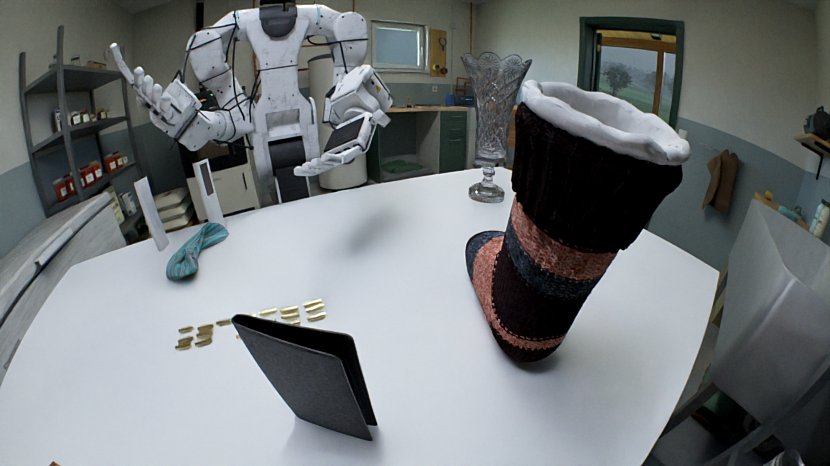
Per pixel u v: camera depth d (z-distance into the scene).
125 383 0.179
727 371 0.289
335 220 0.578
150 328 0.267
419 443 0.194
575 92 0.169
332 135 0.443
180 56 1.746
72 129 0.561
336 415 0.173
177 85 0.323
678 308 0.305
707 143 1.340
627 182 0.107
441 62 3.275
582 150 0.113
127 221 1.242
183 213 1.910
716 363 0.333
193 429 0.168
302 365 0.139
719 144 1.238
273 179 2.957
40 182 0.472
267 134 0.726
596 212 0.133
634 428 0.172
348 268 0.426
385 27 2.775
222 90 0.613
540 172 0.149
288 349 0.133
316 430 0.199
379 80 0.518
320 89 2.303
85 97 0.818
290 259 0.444
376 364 0.272
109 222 0.741
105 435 0.109
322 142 2.584
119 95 1.309
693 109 1.359
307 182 0.862
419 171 3.292
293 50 0.625
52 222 0.455
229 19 0.473
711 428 0.418
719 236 1.403
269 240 0.501
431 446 0.192
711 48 0.970
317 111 2.434
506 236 0.227
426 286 0.389
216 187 1.946
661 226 1.940
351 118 0.456
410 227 0.548
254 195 2.164
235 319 0.144
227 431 0.178
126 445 0.116
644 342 0.265
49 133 0.510
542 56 2.557
